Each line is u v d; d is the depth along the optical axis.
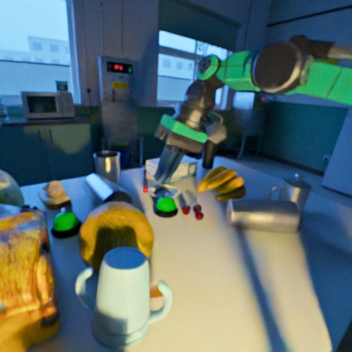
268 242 0.450
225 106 3.626
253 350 0.239
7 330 0.189
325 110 2.949
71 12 1.934
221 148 4.005
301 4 2.896
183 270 0.362
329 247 0.440
